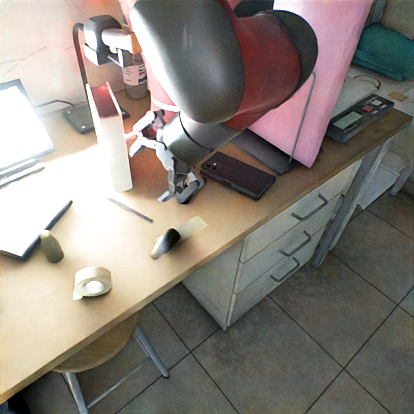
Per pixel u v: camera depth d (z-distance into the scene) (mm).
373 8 1519
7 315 511
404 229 1718
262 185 709
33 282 551
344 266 1543
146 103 957
